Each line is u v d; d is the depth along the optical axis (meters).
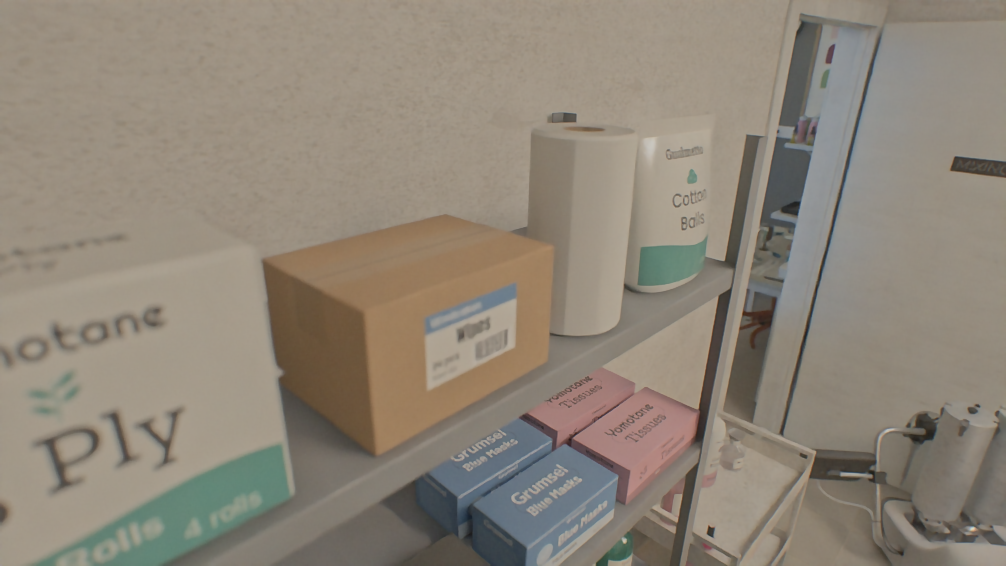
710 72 1.470
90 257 0.322
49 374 0.290
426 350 0.478
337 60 0.743
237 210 0.704
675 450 0.986
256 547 0.392
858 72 2.449
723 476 1.778
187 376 0.341
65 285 0.287
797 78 4.322
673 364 1.830
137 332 0.314
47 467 0.302
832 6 1.928
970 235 2.319
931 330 2.499
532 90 1.019
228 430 0.370
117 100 0.585
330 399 0.499
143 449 0.334
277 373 0.398
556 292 0.657
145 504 0.344
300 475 0.448
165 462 0.346
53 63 0.542
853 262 2.652
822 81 4.203
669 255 0.782
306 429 0.501
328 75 0.740
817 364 2.891
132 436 0.328
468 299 0.500
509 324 0.552
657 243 0.768
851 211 2.603
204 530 0.378
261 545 0.395
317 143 0.755
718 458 1.692
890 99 2.391
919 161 2.375
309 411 0.526
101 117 0.579
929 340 2.514
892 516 2.354
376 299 0.441
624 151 0.603
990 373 2.390
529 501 0.786
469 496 0.809
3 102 0.525
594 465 0.858
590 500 0.798
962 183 2.294
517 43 0.961
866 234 2.584
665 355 1.765
